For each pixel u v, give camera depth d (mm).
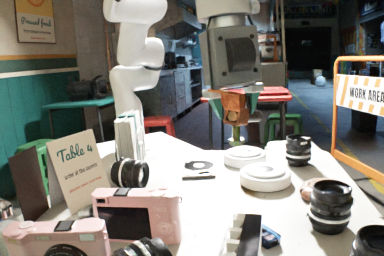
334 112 1928
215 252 339
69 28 2927
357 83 1641
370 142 2928
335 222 333
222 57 354
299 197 459
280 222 392
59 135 2795
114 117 3936
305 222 384
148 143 1122
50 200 477
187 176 574
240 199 471
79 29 3099
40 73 2504
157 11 720
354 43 10474
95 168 510
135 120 649
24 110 2329
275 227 381
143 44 859
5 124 2122
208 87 7583
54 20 2681
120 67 938
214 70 362
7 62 2135
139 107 980
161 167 655
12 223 291
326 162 601
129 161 533
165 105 4175
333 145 1982
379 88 1446
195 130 4118
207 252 341
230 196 484
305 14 12425
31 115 2413
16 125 2239
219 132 3900
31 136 2412
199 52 8229
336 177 519
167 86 4266
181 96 5005
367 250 225
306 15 12425
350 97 1731
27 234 271
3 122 2102
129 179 514
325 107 5265
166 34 5992
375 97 1489
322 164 592
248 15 364
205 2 344
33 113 2437
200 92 6779
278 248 334
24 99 2326
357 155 2576
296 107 5459
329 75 12805
